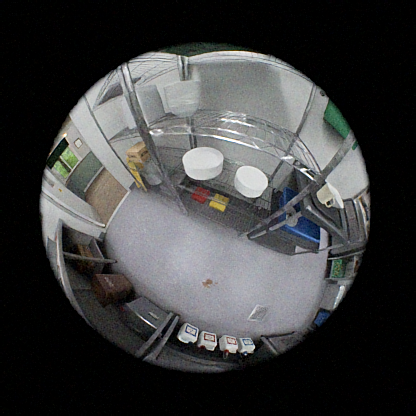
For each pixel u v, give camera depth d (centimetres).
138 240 103.3
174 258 94.2
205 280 82.6
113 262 80.0
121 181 115.3
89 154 138.5
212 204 91.3
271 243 81.8
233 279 81.2
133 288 72.9
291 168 48.5
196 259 93.5
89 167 159.8
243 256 91.9
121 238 103.8
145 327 29.8
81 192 141.2
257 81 15.2
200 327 52.6
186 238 104.3
